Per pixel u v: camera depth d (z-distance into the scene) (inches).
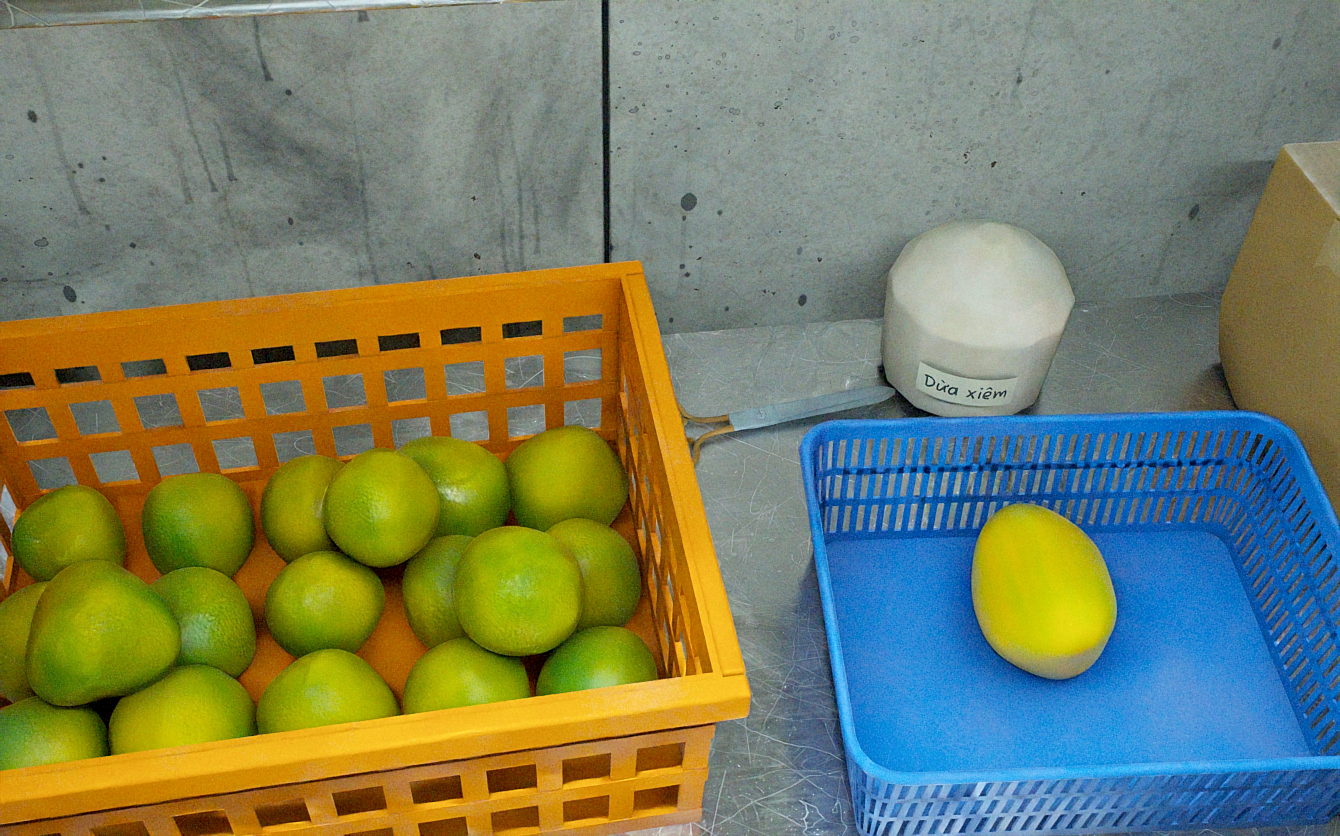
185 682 30.51
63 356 34.10
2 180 38.16
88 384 34.89
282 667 34.14
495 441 38.71
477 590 30.52
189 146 38.23
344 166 39.39
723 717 27.73
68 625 29.00
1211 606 36.20
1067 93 41.13
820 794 32.45
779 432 40.05
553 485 34.91
